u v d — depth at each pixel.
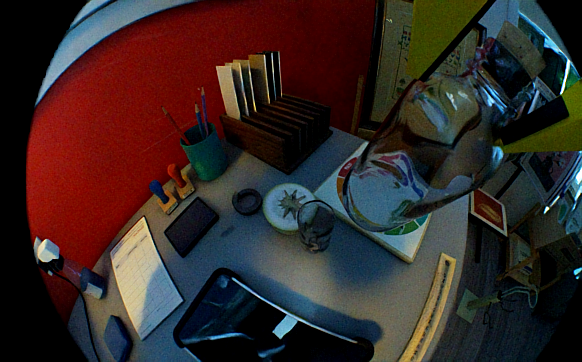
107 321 0.097
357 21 0.678
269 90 0.408
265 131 0.322
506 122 0.449
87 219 0.155
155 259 0.215
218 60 0.319
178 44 0.218
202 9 0.205
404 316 0.185
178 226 0.259
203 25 0.234
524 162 0.554
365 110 0.714
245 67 0.309
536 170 0.454
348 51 0.763
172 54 0.221
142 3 0.089
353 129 0.849
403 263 0.239
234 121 0.352
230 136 0.404
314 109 0.383
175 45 0.214
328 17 0.515
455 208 0.301
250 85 0.337
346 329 0.181
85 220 0.150
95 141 0.150
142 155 0.264
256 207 0.293
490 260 0.872
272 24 0.369
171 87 0.260
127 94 0.181
